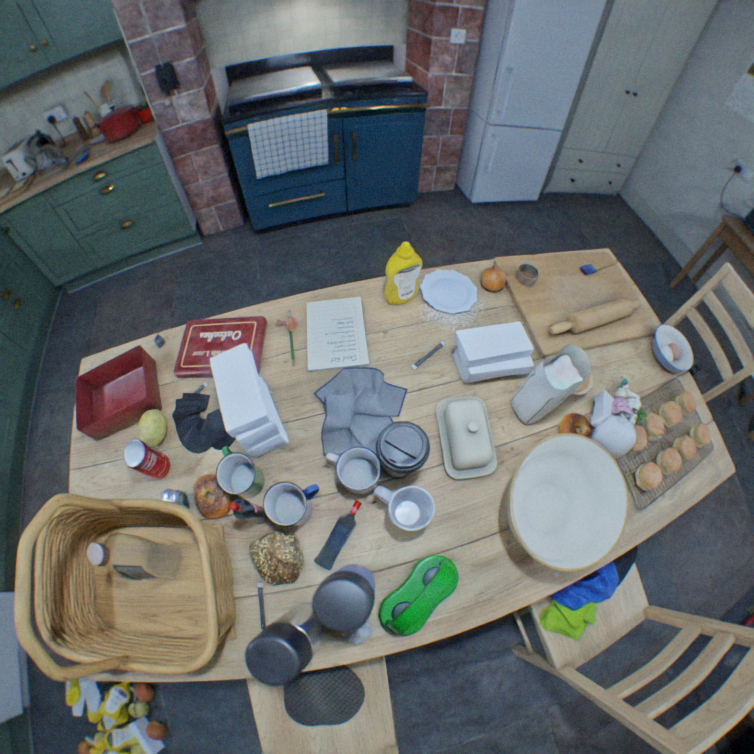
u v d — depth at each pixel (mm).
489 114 1713
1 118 1119
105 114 1240
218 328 888
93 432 712
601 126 1933
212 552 555
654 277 2161
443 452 757
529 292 965
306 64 1659
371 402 792
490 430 781
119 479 711
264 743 650
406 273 856
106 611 549
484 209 2365
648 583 1229
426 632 594
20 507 1277
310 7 1335
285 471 746
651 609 795
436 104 1787
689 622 625
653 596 1195
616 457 725
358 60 1714
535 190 2311
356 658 566
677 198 2073
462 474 740
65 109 1287
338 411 776
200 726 930
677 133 1810
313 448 772
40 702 844
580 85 1655
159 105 1306
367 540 684
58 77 1122
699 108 1538
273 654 347
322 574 648
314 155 1649
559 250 2201
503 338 786
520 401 771
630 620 811
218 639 467
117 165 1395
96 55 1131
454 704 1037
